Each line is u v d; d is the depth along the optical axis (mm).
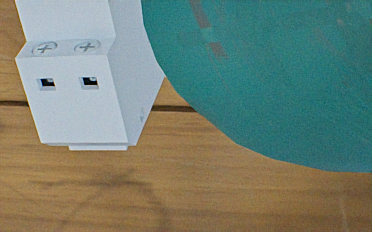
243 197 256
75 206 274
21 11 151
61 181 269
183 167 254
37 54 150
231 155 247
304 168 245
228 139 244
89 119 154
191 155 251
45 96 153
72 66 148
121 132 154
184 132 246
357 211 250
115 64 149
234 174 251
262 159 246
